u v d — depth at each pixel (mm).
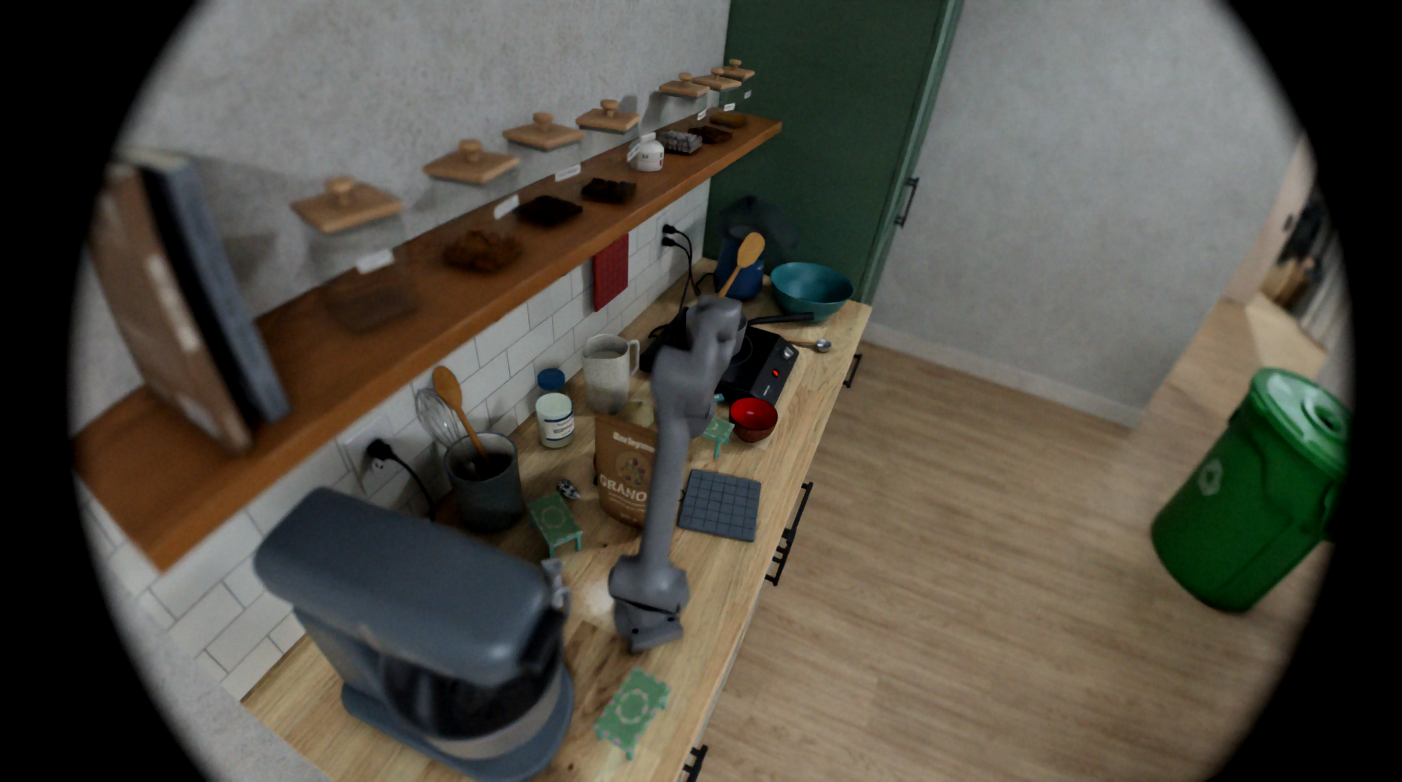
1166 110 2146
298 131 581
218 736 686
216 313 410
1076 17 2107
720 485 1147
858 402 2888
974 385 3124
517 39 842
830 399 1423
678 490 776
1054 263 2704
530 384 1215
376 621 511
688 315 1432
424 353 600
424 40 689
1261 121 1976
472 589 545
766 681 1730
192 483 421
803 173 1688
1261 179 2099
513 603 543
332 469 780
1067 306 2790
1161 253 2463
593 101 1091
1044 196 2557
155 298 347
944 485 2488
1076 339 2861
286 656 779
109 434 443
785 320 1420
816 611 1942
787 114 1609
